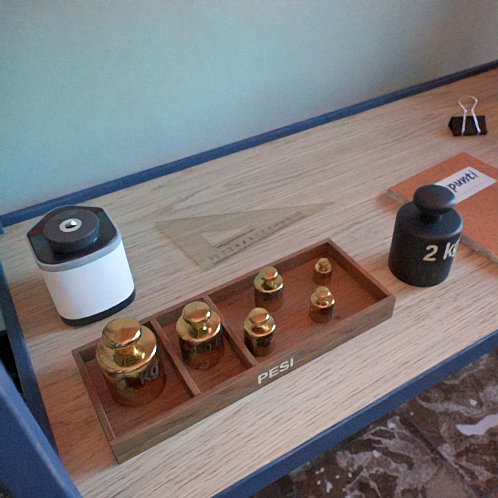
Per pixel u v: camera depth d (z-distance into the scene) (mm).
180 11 679
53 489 281
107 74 678
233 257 595
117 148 746
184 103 759
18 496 269
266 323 464
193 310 440
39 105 656
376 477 700
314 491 689
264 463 411
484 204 638
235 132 836
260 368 444
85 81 668
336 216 647
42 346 506
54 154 703
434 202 499
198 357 452
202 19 701
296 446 422
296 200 675
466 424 755
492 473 700
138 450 415
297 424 436
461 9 937
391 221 637
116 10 638
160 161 795
